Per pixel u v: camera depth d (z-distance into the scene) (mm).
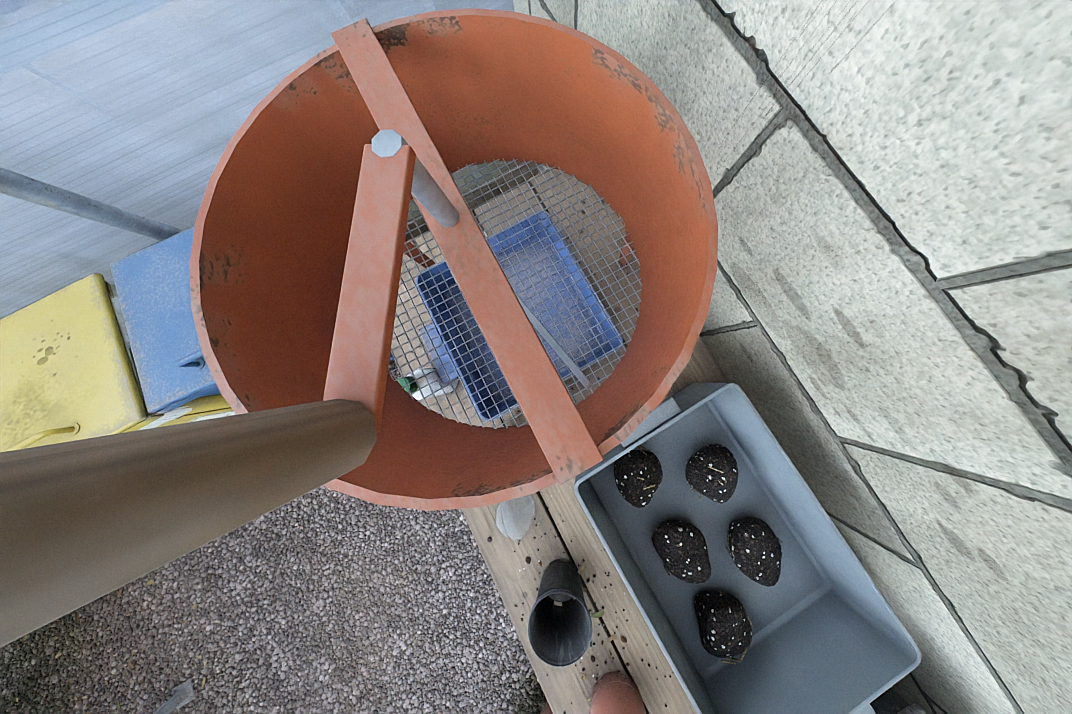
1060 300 166
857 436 351
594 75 205
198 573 1096
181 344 608
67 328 617
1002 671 330
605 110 224
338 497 1132
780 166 273
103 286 638
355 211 104
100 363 604
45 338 615
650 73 362
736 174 322
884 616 344
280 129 197
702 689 376
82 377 600
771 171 283
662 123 189
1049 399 189
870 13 177
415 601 1071
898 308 243
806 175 256
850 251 254
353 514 1120
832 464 419
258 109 184
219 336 166
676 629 417
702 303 160
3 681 1047
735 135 299
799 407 423
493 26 199
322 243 250
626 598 431
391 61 210
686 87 324
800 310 335
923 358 244
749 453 438
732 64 266
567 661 352
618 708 366
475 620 1056
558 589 368
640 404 156
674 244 215
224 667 1046
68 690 1044
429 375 394
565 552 442
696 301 165
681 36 299
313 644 1055
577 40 191
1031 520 232
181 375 598
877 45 181
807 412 412
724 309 471
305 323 226
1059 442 195
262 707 1027
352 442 80
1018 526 242
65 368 604
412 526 1113
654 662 417
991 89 152
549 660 352
